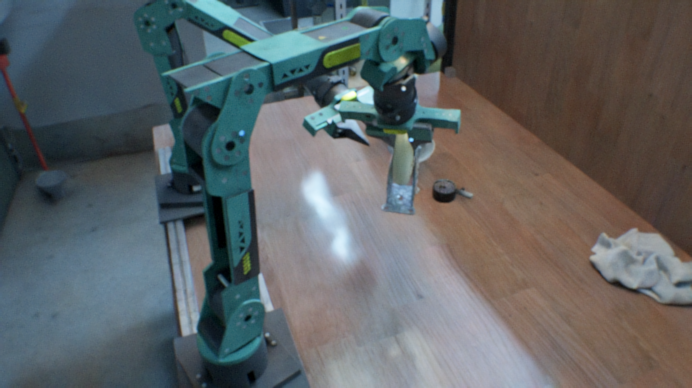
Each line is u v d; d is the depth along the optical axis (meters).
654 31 0.930
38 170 2.640
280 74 0.528
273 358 0.758
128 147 2.719
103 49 2.389
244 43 0.894
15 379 1.604
